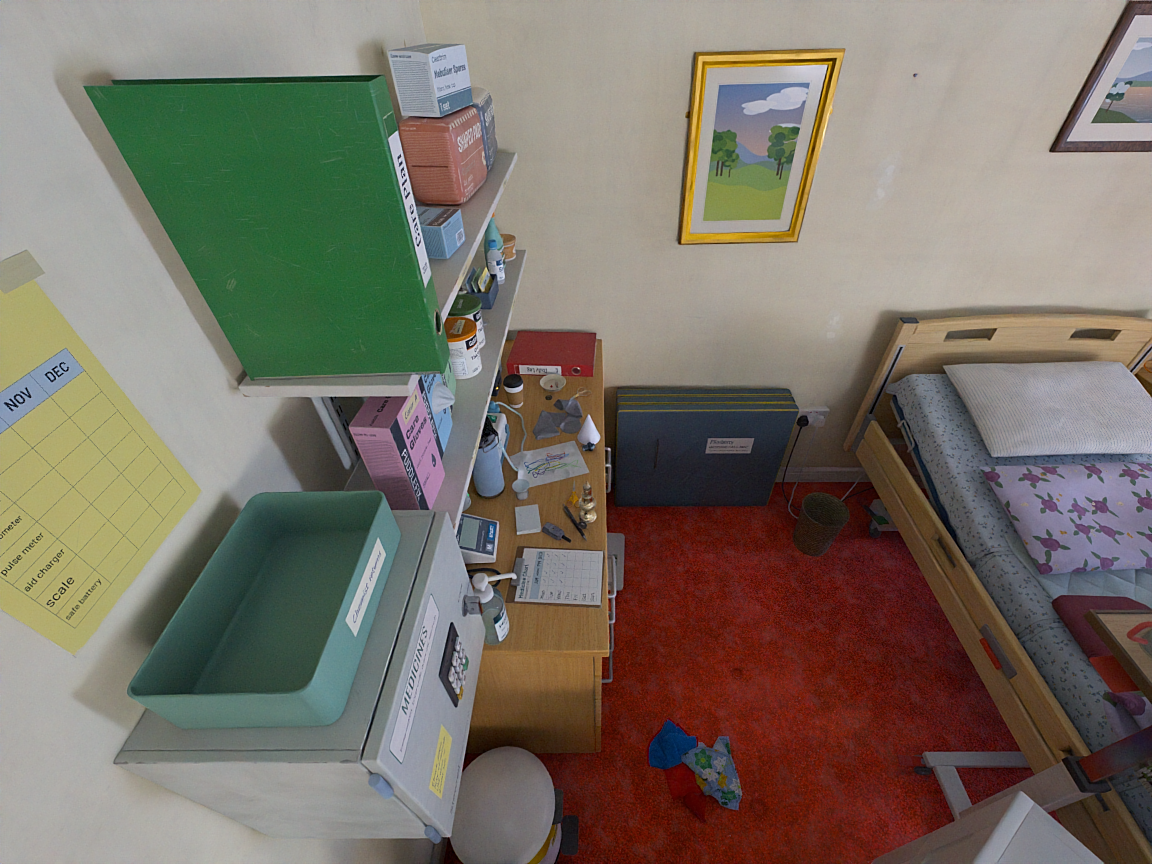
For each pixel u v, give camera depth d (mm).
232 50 655
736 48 1420
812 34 1399
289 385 644
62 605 442
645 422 2113
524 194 1680
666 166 1623
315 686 467
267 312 590
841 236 1774
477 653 895
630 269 1855
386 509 634
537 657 1124
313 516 666
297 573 641
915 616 2053
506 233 1766
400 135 1066
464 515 1276
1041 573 1457
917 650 1948
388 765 513
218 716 484
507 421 1648
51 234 436
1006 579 1508
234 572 596
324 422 873
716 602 2105
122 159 502
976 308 1962
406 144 1074
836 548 2303
